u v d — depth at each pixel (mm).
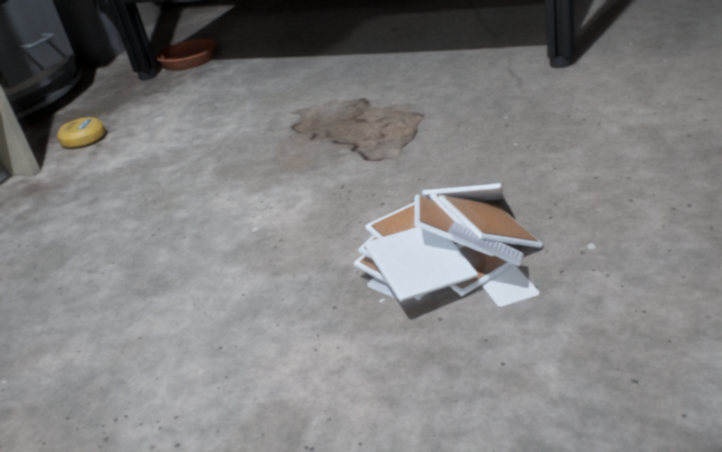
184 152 1428
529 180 1109
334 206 1151
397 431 750
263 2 2254
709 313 813
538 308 866
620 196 1030
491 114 1321
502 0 1844
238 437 783
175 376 883
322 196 1184
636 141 1147
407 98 1451
